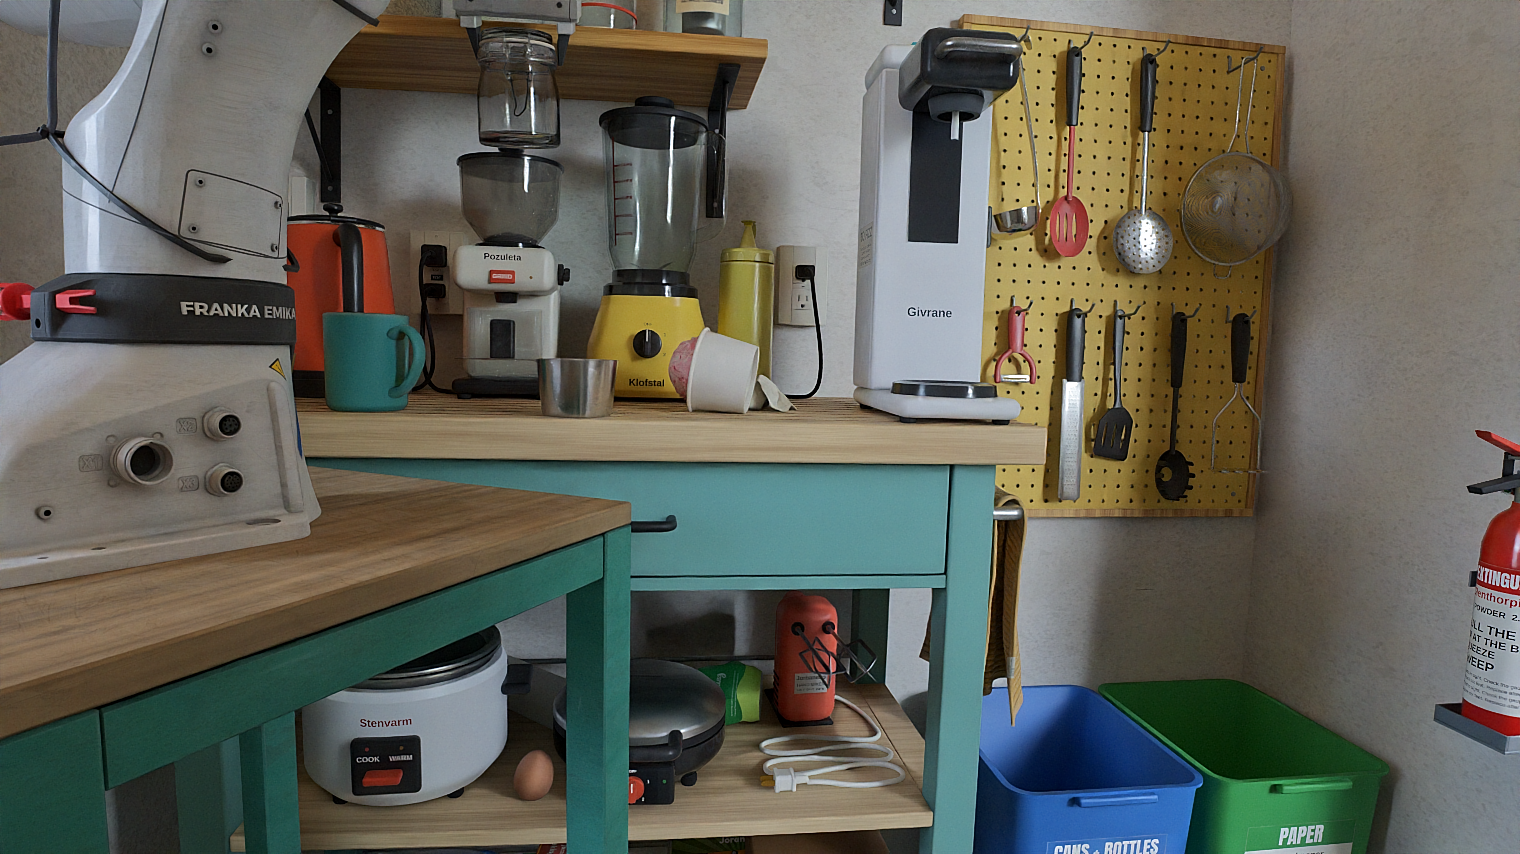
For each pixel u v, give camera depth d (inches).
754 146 51.01
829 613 44.35
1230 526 57.47
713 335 36.24
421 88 47.64
